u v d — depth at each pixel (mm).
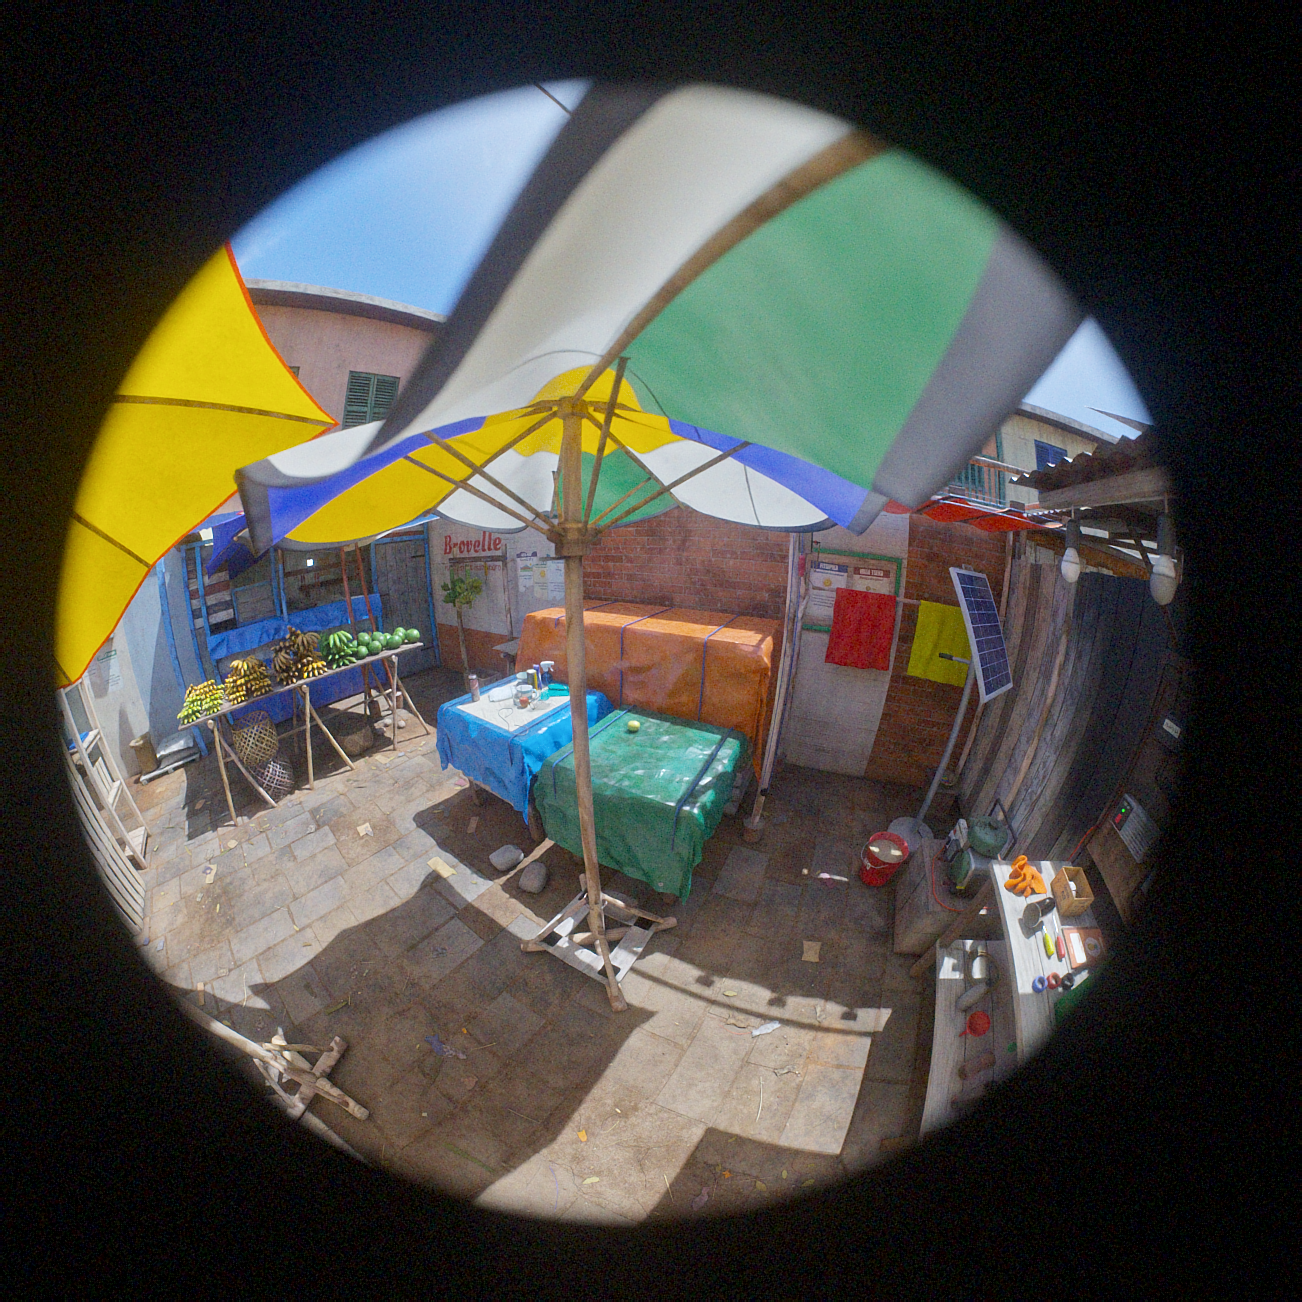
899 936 1085
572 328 302
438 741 2197
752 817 2051
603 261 130
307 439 590
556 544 875
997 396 83
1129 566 781
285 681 1997
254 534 397
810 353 183
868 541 2141
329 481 438
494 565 4077
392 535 4187
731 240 108
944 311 74
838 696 2527
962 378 96
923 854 1247
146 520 295
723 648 2020
